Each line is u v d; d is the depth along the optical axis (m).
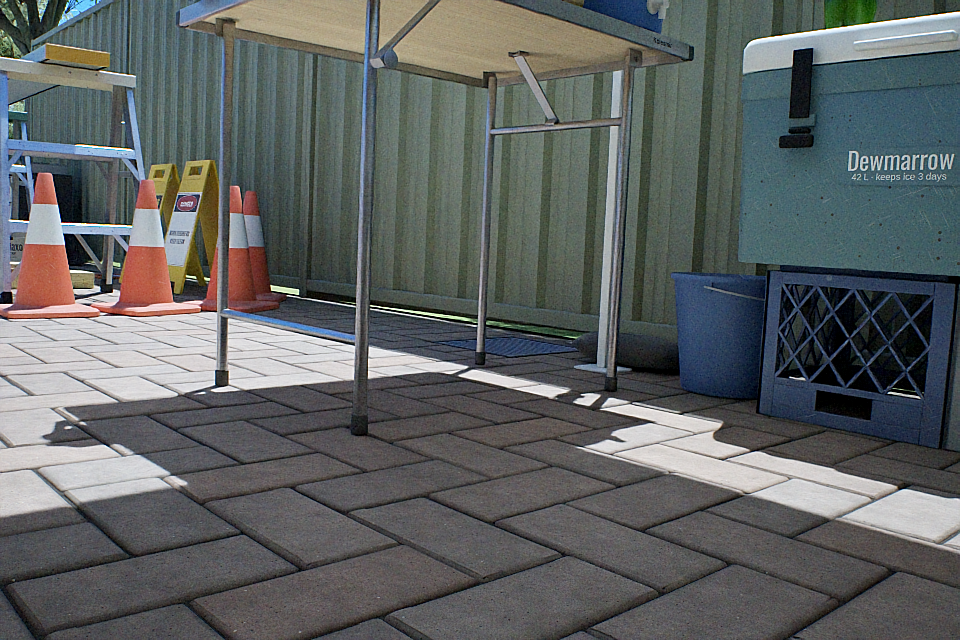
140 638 0.612
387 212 3.297
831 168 1.414
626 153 1.683
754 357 1.689
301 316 2.973
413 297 3.142
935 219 1.294
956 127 1.261
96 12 5.724
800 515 0.975
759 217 1.521
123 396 1.467
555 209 2.645
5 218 2.830
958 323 1.307
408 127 3.182
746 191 1.540
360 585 0.730
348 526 0.877
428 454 1.186
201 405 1.427
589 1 1.526
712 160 2.219
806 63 1.417
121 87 3.258
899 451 1.310
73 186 6.159
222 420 1.327
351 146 3.466
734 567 0.805
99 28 5.724
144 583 0.710
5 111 2.891
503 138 2.773
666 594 0.741
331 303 3.536
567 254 2.614
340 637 0.635
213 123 4.408
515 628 0.661
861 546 0.876
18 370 1.667
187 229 3.703
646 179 2.371
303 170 3.685
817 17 1.950
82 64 3.013
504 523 0.910
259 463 1.094
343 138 3.466
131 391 1.515
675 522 0.934
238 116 4.153
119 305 2.808
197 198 3.700
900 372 1.677
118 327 2.419
